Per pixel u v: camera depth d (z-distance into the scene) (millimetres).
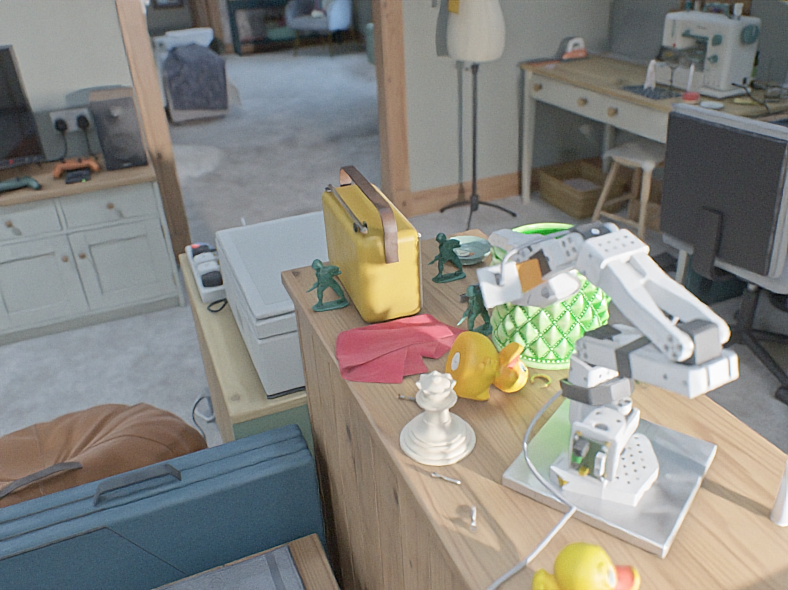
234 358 1466
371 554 1060
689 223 2127
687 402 799
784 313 2674
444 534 647
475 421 788
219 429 2093
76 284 2744
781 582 584
